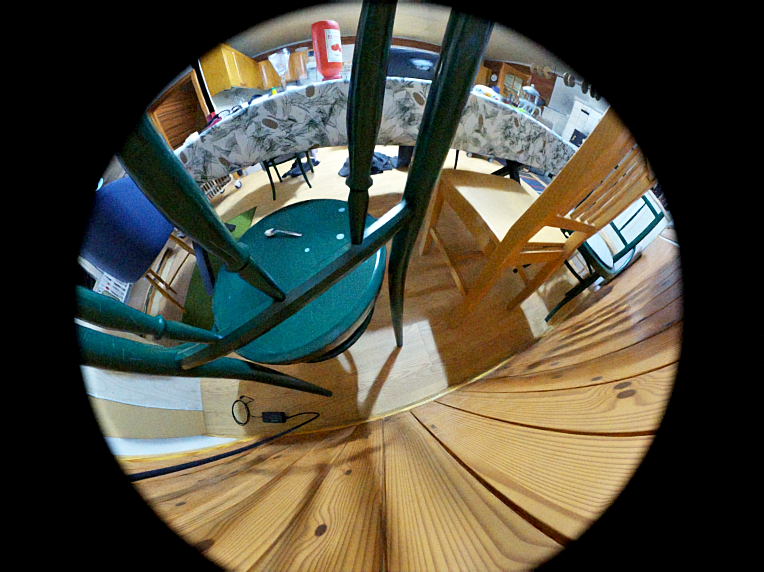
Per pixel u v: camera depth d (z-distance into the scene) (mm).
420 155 122
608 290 368
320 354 266
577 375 139
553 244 354
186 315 762
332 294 275
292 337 247
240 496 88
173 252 1109
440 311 753
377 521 72
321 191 1183
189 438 337
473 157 1626
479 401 311
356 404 605
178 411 375
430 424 302
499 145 390
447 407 379
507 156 434
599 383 85
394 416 489
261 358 233
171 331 63
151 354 71
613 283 377
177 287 878
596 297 465
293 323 256
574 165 96
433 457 165
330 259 141
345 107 264
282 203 1155
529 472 63
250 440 405
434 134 98
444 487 98
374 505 96
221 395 585
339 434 418
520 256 360
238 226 1082
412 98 257
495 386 356
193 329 85
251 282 86
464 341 694
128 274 147
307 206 380
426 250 842
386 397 615
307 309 265
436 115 82
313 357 262
